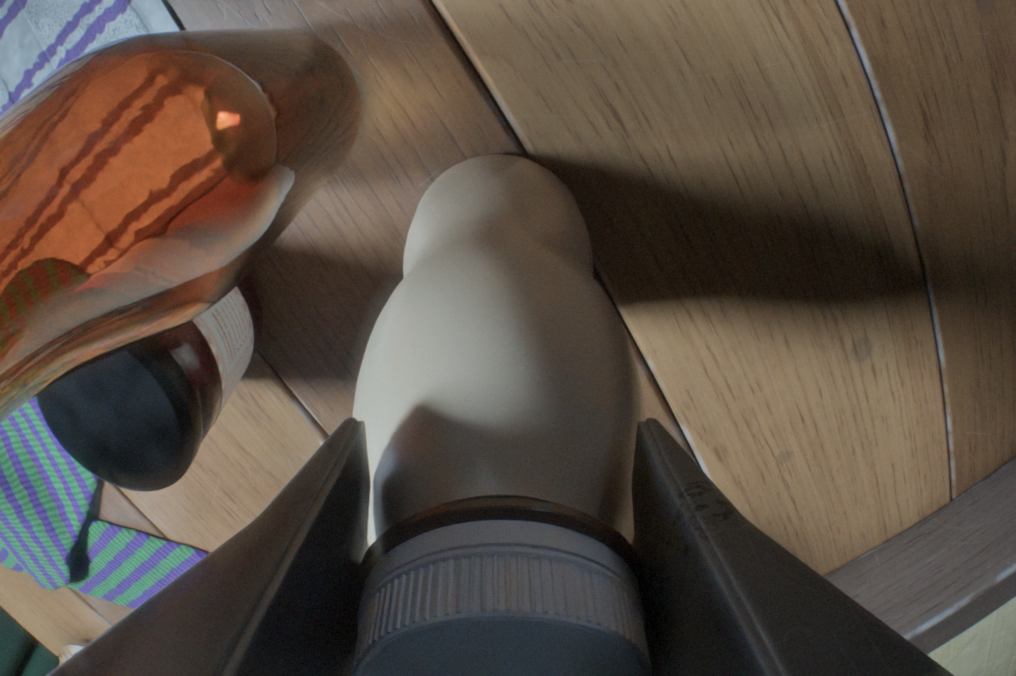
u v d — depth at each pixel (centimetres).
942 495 30.2
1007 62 18.9
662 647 7.4
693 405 26.6
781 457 28.2
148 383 16.6
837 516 30.3
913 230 23.2
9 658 66.8
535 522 7.8
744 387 26.3
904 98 20.2
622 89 20.6
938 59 19.3
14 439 27.2
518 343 10.4
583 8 19.3
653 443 8.5
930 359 25.8
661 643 7.4
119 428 17.4
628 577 7.9
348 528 8.1
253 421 26.9
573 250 16.4
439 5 19.3
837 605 5.1
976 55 19.0
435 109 20.9
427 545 7.6
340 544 7.7
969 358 25.8
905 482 29.5
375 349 12.0
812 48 19.6
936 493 30.1
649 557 8.2
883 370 26.0
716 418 27.0
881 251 23.3
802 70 20.0
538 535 7.6
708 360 25.6
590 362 10.7
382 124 21.1
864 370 26.0
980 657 32.4
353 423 9.0
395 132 21.3
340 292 24.1
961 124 20.5
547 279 12.3
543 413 9.4
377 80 20.4
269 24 19.2
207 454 27.8
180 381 17.1
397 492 9.1
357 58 20.0
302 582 6.3
